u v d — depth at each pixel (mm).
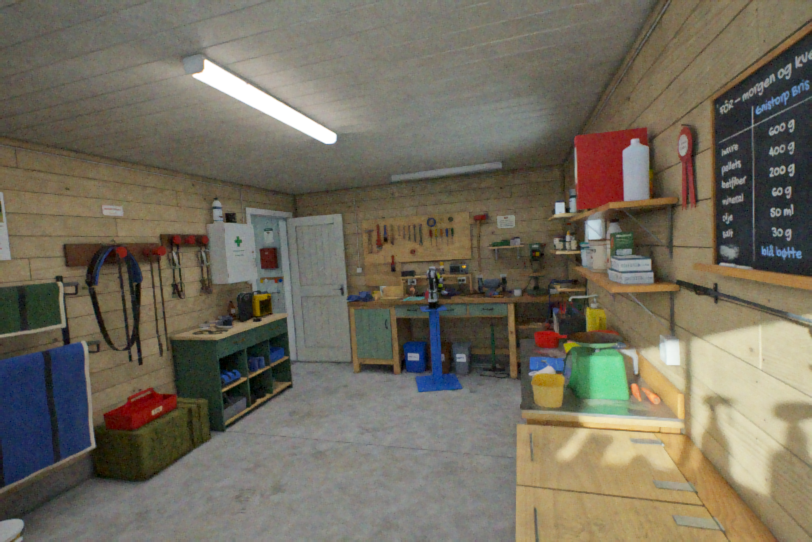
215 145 2875
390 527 2113
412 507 2264
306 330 5405
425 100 2251
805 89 727
